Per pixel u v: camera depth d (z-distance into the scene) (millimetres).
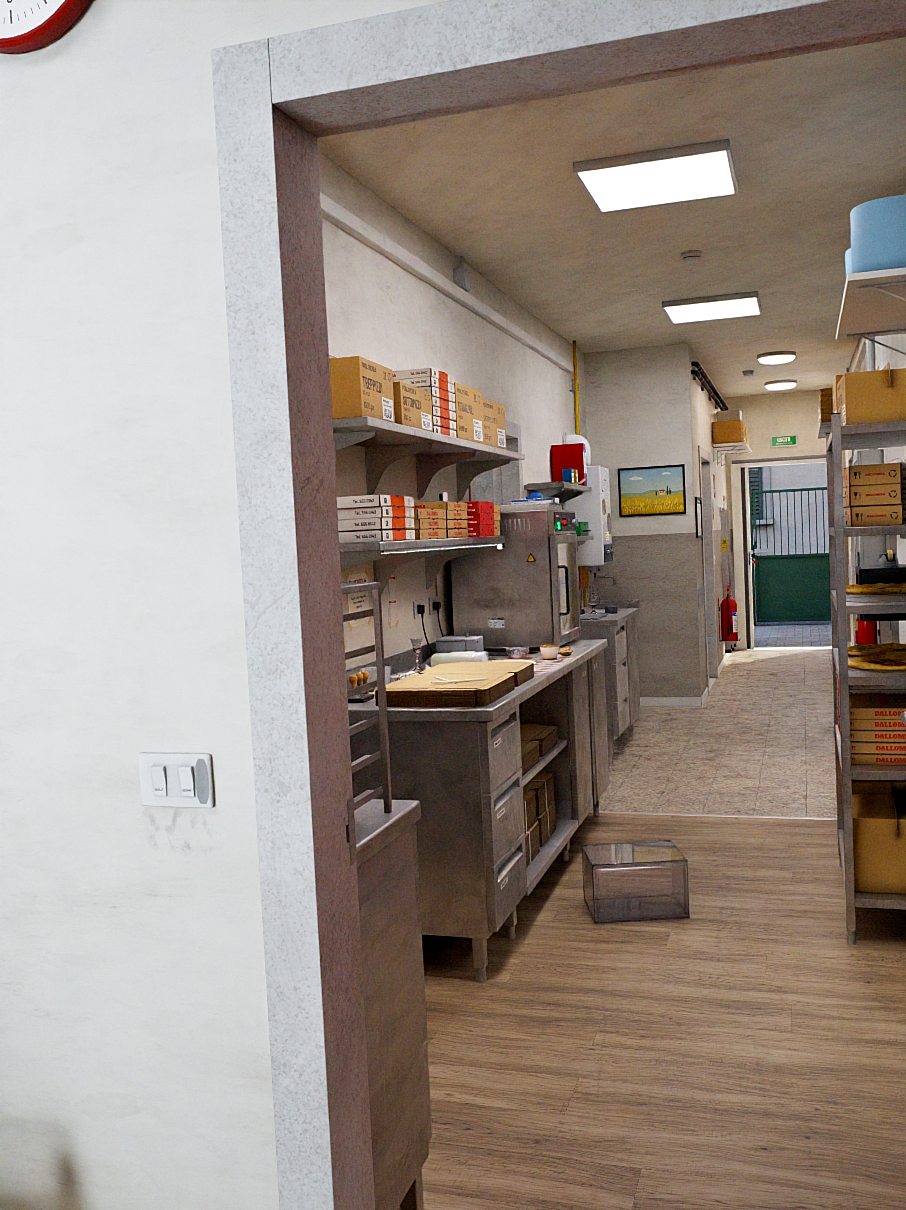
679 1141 2617
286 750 1539
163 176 1550
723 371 10491
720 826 5331
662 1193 2416
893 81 3695
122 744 1634
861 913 4066
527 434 7082
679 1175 2480
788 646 12879
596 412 9023
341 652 1679
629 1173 2497
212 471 1558
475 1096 2874
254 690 1548
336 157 4162
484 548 5004
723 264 6176
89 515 1624
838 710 4409
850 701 3948
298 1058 1566
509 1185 2473
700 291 6858
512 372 6757
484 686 3661
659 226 5333
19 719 1686
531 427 7194
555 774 4890
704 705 8940
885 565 4614
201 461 1563
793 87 3704
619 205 4820
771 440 12494
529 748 4314
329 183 4166
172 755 1599
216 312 1540
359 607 4318
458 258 5740
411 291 5021
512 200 4804
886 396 3688
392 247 4683
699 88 3674
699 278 6496
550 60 1388
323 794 1573
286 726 1536
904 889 3775
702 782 6263
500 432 5280
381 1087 2095
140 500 1597
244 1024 1603
